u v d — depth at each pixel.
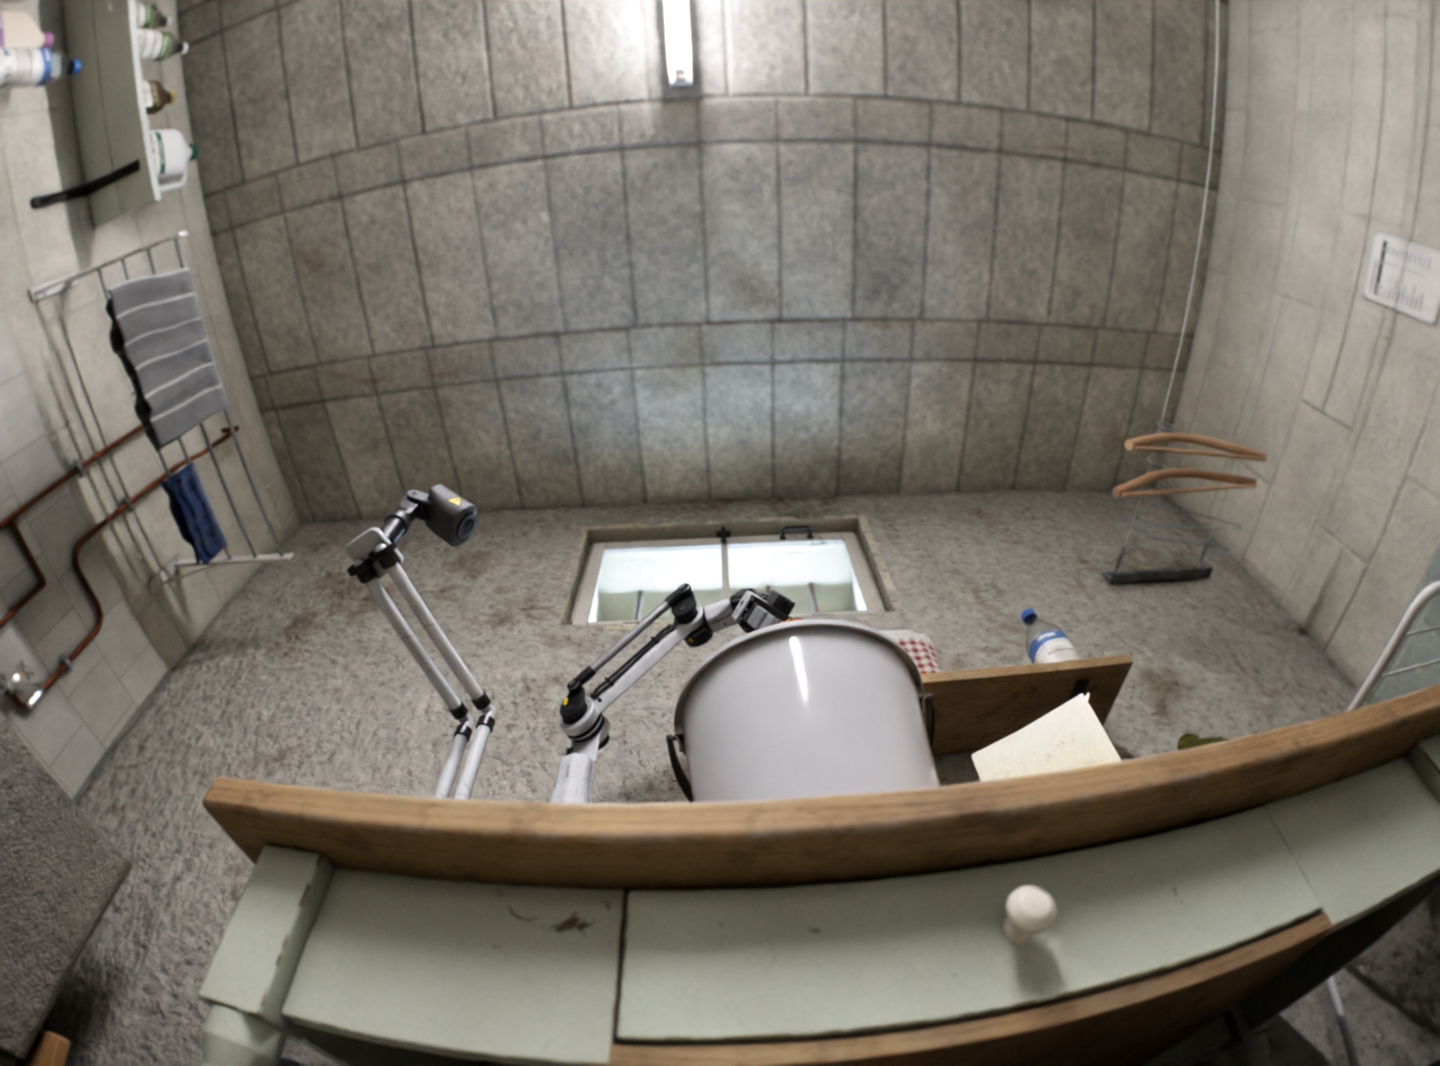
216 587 1.576
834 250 1.558
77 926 0.555
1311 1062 0.487
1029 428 1.827
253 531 1.760
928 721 0.675
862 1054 0.286
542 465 1.911
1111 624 1.358
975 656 1.314
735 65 1.297
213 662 1.399
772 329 1.682
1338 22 0.719
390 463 1.898
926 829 0.352
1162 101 1.247
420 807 0.374
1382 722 0.341
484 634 1.467
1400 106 0.660
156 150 1.032
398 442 1.859
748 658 0.608
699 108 1.359
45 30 0.671
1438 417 0.791
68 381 1.021
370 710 1.257
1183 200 1.398
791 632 0.614
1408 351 0.846
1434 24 0.478
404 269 1.566
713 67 1.301
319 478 1.922
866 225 1.518
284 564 1.792
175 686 1.315
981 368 1.727
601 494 1.967
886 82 1.307
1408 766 0.356
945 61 1.265
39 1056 0.413
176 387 1.003
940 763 1.084
